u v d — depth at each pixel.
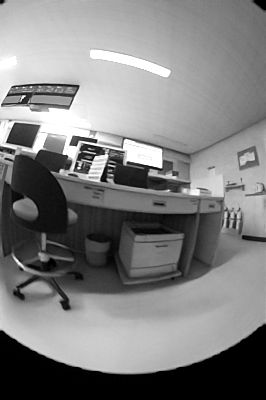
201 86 1.466
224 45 0.608
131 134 3.556
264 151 1.433
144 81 1.669
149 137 3.575
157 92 1.864
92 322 0.205
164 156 3.829
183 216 1.004
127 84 1.781
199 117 2.236
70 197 0.652
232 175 2.320
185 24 0.564
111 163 1.248
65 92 1.664
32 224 0.345
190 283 0.578
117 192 0.732
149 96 1.998
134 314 0.309
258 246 0.770
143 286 0.605
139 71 1.482
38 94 1.533
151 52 1.116
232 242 1.277
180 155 4.004
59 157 1.107
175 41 0.861
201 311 0.233
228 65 0.873
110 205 0.703
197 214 0.845
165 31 0.750
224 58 0.802
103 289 0.526
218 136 2.694
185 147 3.785
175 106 2.117
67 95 1.670
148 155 1.607
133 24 0.714
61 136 3.252
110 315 0.286
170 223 1.173
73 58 1.220
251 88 0.979
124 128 3.272
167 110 2.287
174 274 0.670
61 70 1.420
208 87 1.429
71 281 0.523
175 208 0.807
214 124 2.293
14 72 1.102
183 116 2.352
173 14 0.469
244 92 1.144
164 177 1.443
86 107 2.491
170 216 1.210
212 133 2.653
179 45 0.904
